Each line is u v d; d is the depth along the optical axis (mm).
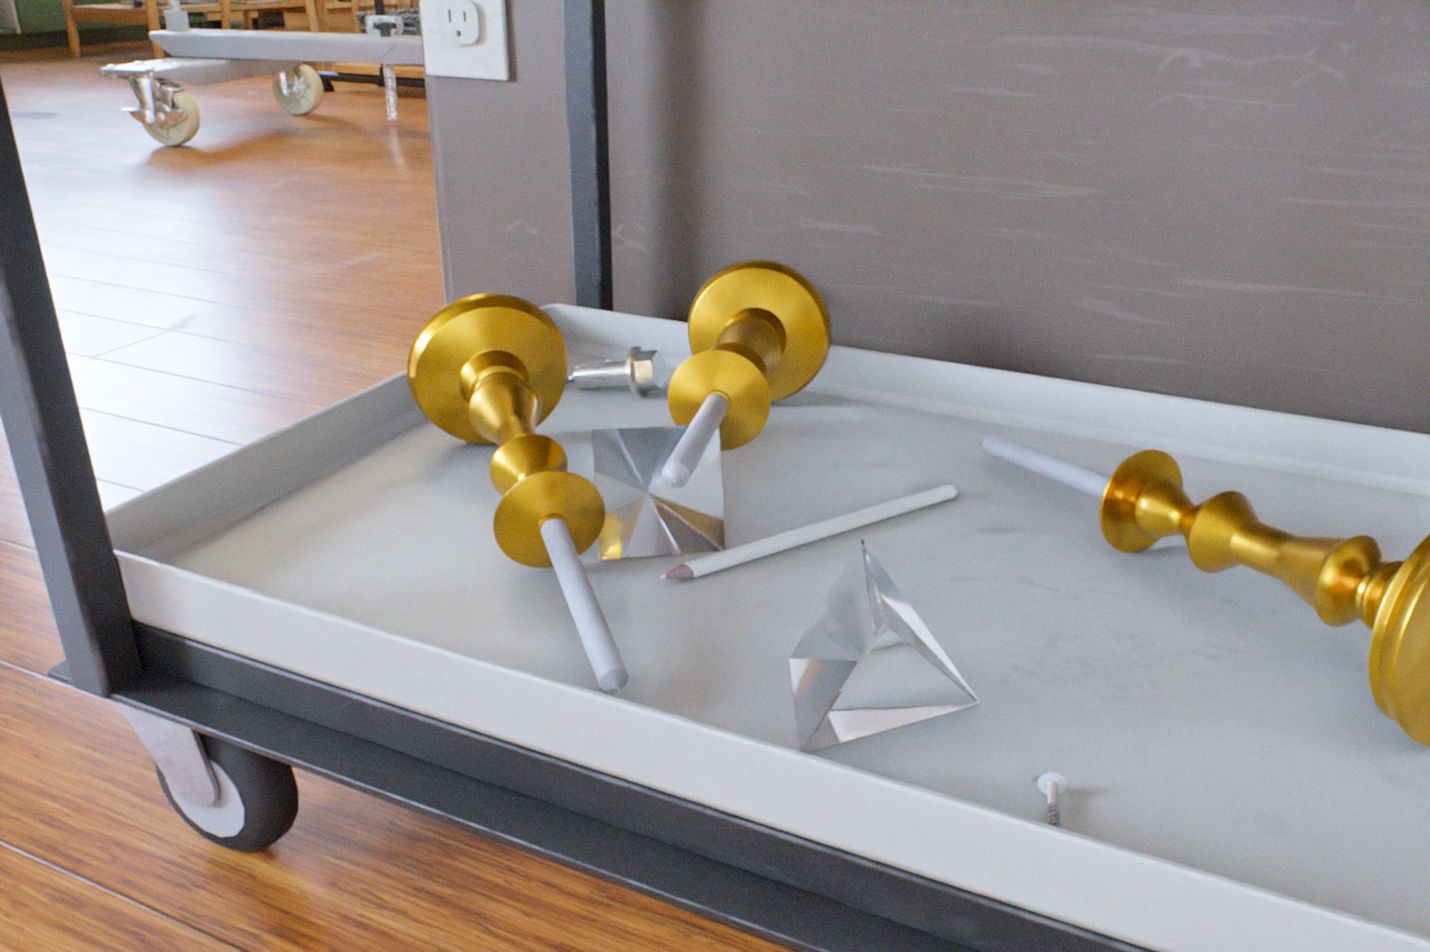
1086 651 468
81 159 2182
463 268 889
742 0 719
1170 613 495
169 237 1626
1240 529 480
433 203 1857
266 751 446
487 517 570
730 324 654
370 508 577
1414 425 650
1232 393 685
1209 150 641
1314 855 364
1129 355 702
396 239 1631
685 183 783
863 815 355
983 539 555
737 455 642
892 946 362
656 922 500
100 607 465
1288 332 659
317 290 1390
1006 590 511
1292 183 630
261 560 528
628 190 803
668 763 382
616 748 390
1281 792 391
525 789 421
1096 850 324
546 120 809
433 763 438
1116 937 335
